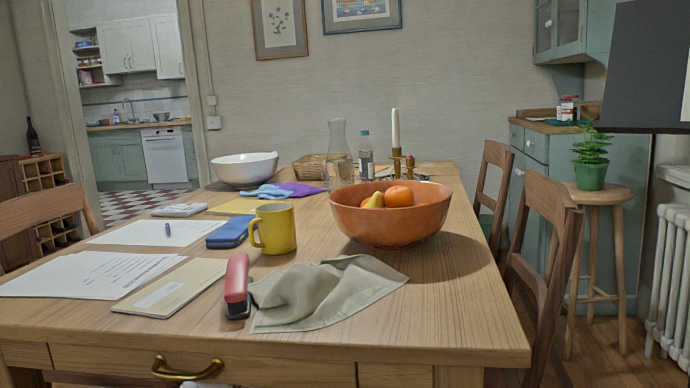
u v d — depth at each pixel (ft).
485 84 8.692
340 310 2.093
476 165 9.085
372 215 2.591
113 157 18.817
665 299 4.937
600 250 6.241
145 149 18.463
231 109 9.751
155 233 3.643
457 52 8.648
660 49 2.758
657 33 2.782
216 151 10.046
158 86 19.702
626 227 6.104
